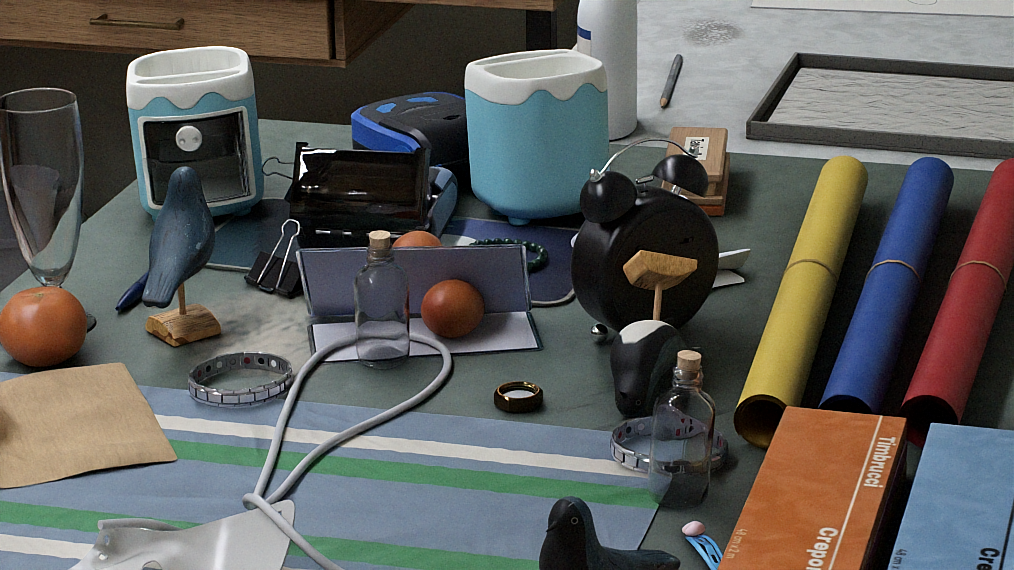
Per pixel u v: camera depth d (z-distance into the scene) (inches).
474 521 63.98
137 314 77.18
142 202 83.66
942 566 58.02
